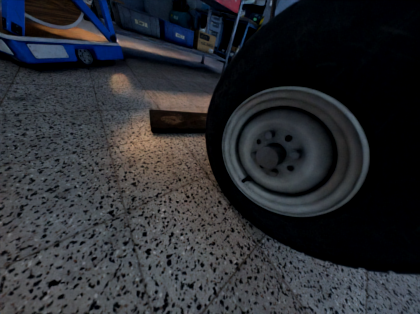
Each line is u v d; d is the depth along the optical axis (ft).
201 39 5.342
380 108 0.391
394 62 0.345
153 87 3.052
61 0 2.204
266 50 0.591
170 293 0.818
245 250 1.112
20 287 0.686
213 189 1.469
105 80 2.632
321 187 0.682
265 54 0.599
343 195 0.558
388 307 1.104
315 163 0.692
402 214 0.418
